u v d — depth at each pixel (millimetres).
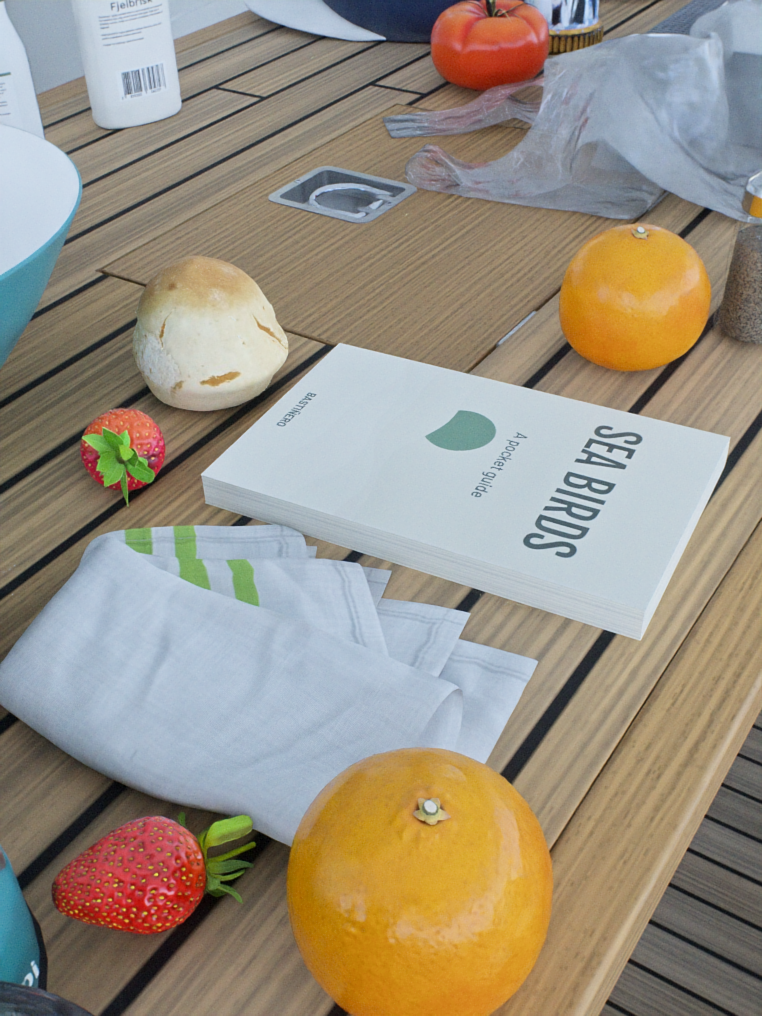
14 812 367
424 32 974
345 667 380
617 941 326
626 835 353
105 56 805
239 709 375
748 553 455
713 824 1239
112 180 767
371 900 274
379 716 370
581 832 355
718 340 584
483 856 278
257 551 455
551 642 420
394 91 890
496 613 432
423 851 275
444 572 447
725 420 528
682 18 1011
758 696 403
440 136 813
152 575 410
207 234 697
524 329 598
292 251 676
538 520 451
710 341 584
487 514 455
